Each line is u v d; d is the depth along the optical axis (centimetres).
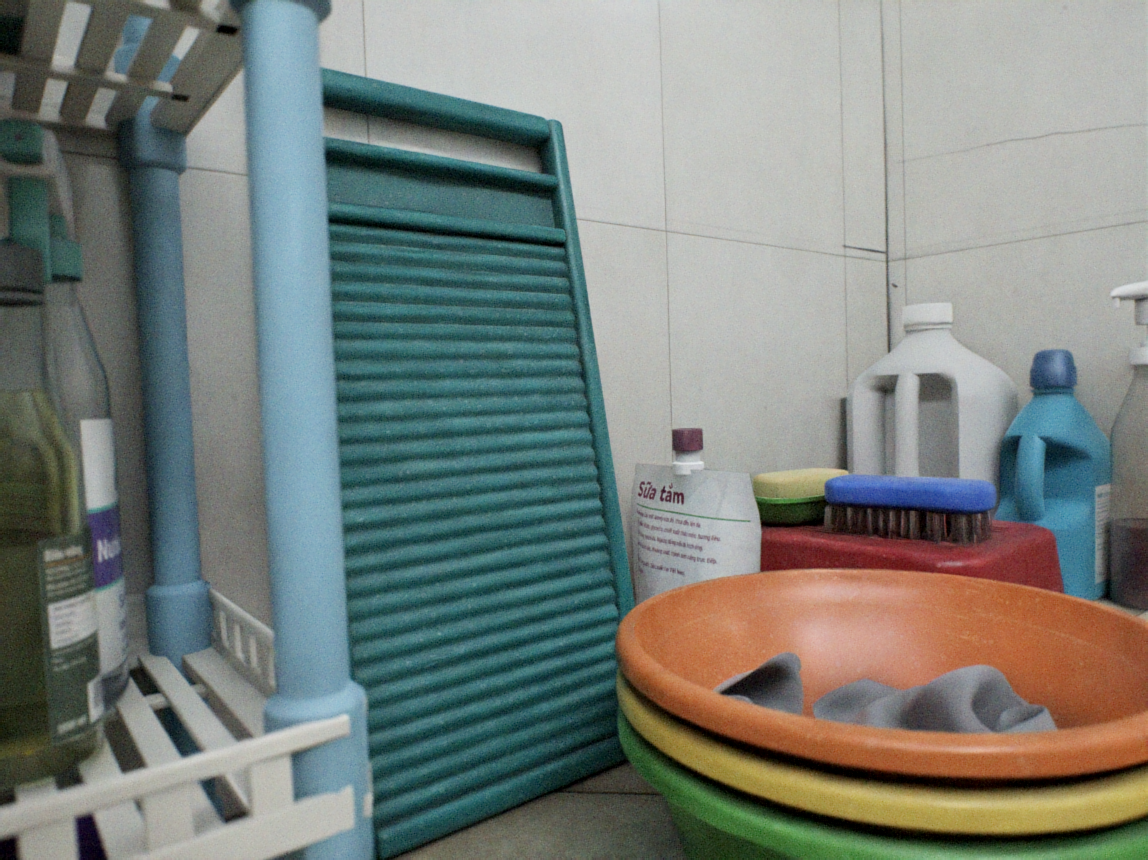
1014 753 28.0
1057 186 84.1
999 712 44.5
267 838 26.6
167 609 46.2
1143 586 71.5
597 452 62.2
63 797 22.9
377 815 47.6
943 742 28.5
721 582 53.8
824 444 92.5
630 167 73.0
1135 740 28.5
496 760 53.2
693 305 78.5
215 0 50.6
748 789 31.7
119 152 45.6
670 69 75.9
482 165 59.6
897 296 99.3
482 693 53.1
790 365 88.3
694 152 78.2
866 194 97.1
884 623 53.5
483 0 63.0
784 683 46.1
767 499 70.2
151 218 45.6
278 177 27.2
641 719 37.4
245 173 52.0
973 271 91.7
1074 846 28.6
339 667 28.8
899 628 53.1
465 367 56.5
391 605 50.3
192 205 50.0
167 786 24.6
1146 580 71.3
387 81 58.1
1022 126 86.4
